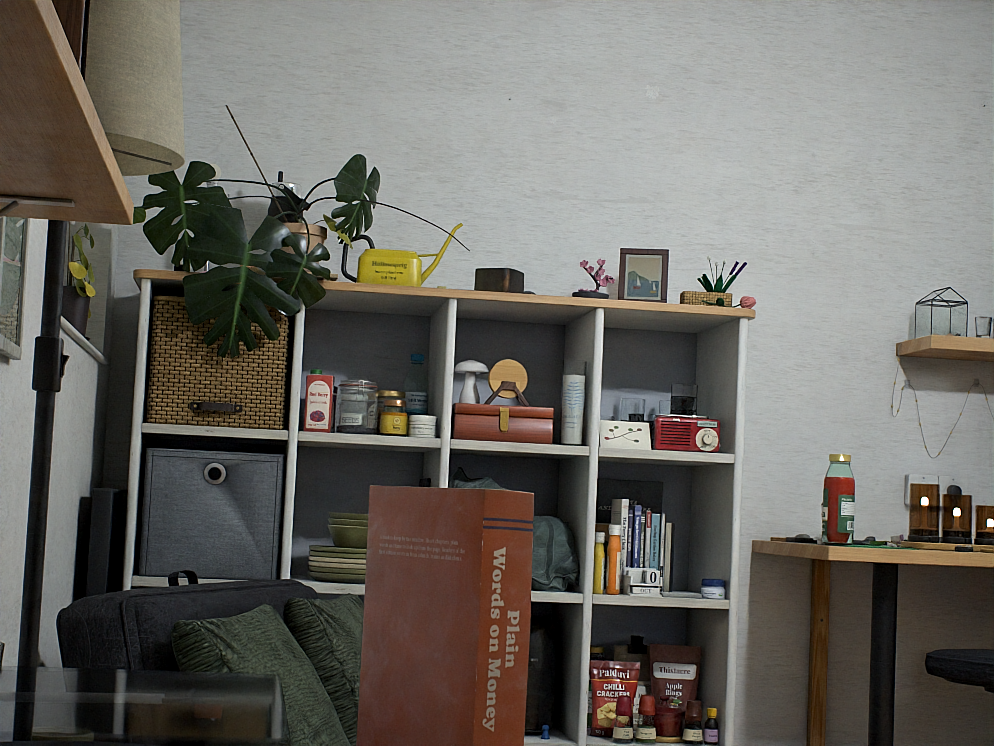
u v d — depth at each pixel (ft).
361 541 13.043
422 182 14.409
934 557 12.778
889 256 14.980
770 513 14.646
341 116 14.348
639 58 14.774
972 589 14.866
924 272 15.017
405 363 14.207
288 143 14.264
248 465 12.718
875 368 14.884
